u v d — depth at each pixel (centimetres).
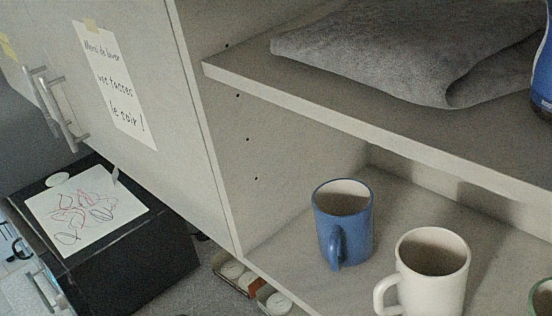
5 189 153.6
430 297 53.6
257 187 68.2
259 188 68.5
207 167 64.7
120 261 129.6
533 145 34.2
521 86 39.2
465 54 38.7
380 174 82.2
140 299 138.9
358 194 67.7
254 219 70.1
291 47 48.8
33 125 152.5
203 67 54.7
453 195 74.3
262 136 65.3
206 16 53.1
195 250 146.9
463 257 55.9
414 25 45.8
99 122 91.6
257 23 58.1
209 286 145.1
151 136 74.4
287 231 74.3
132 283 134.9
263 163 67.3
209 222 74.5
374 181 80.9
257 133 64.5
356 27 45.9
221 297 141.2
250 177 66.5
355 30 45.3
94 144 102.5
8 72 132.2
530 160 33.0
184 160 69.5
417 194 76.9
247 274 144.2
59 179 151.3
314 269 67.5
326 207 69.1
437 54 38.6
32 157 155.7
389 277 54.1
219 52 55.7
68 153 163.3
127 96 73.4
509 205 67.5
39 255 126.1
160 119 68.5
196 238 162.1
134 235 129.7
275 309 132.8
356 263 66.4
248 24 57.3
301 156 72.2
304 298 63.8
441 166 35.9
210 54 55.2
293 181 73.0
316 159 74.9
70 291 122.6
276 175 70.0
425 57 38.7
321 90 45.0
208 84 56.4
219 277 147.3
